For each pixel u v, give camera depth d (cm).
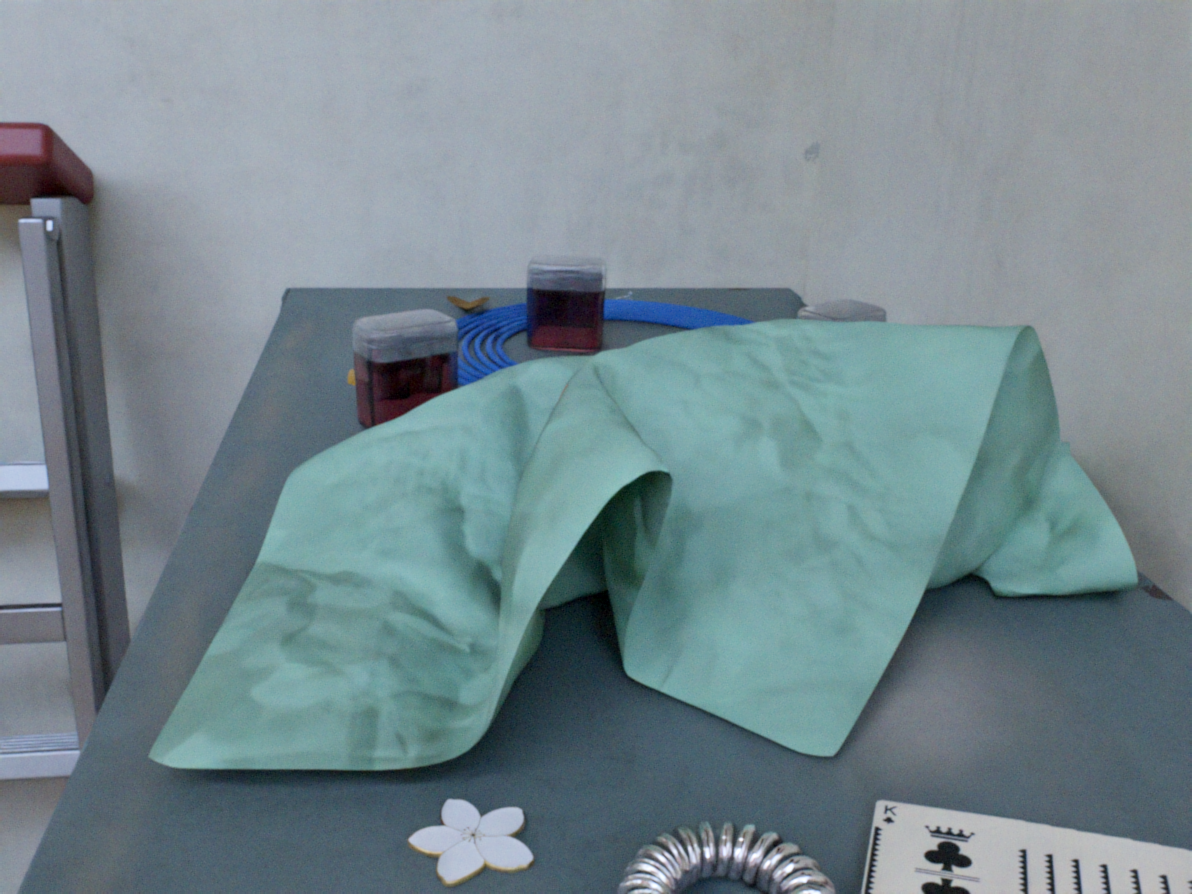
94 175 82.5
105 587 84.7
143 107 81.3
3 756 87.1
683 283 92.0
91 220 83.6
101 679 84.6
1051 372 56.7
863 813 31.5
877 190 78.1
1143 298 49.3
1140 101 49.2
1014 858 28.5
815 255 90.9
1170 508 47.8
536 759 33.2
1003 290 61.3
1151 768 33.8
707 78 86.1
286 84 82.1
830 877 29.1
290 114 82.9
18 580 93.3
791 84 87.2
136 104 81.1
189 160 83.1
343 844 29.6
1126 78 50.2
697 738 34.4
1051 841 29.1
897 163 74.7
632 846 29.9
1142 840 30.8
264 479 51.5
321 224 86.1
